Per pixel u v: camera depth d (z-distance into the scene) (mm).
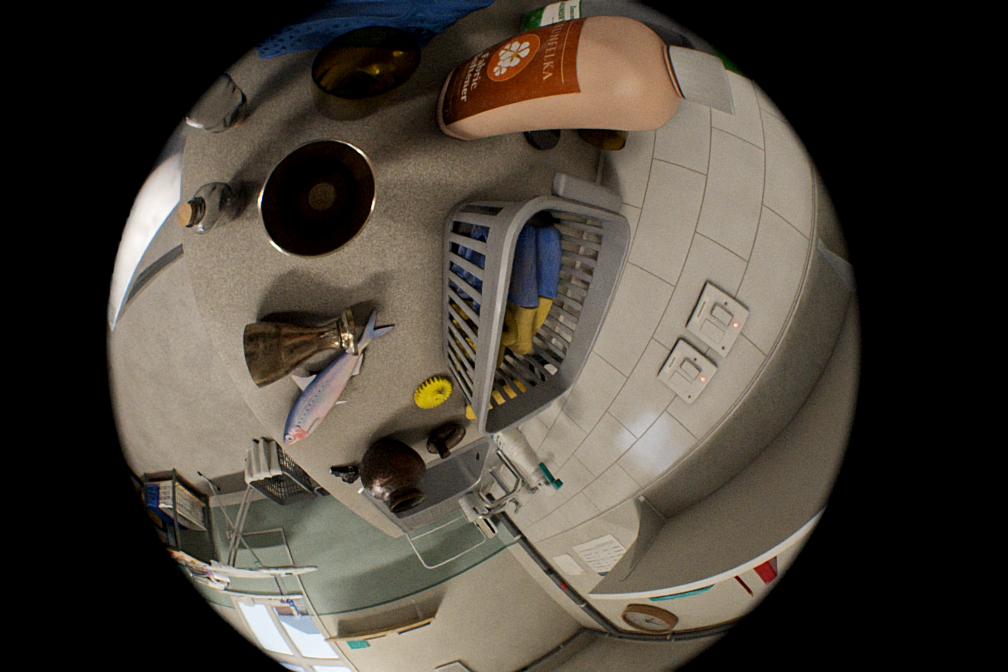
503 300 178
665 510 352
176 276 333
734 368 222
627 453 434
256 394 208
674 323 307
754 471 157
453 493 879
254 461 907
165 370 379
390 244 231
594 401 493
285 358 171
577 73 54
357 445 375
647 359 365
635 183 281
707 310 245
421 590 982
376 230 213
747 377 201
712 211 192
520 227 147
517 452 486
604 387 463
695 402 291
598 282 299
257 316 174
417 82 125
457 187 232
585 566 632
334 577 868
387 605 813
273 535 912
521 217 143
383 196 195
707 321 248
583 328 346
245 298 155
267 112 62
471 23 74
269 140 86
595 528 565
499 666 440
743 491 154
